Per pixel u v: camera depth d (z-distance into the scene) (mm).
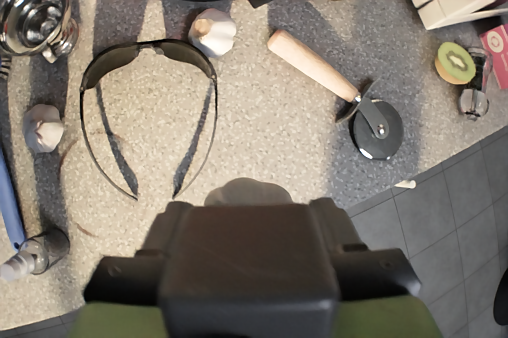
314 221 77
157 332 71
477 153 1430
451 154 401
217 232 73
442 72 370
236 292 55
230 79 362
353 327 71
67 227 341
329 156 378
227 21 318
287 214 79
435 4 336
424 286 1403
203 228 74
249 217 78
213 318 55
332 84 357
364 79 382
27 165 333
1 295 328
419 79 392
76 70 339
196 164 359
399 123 383
